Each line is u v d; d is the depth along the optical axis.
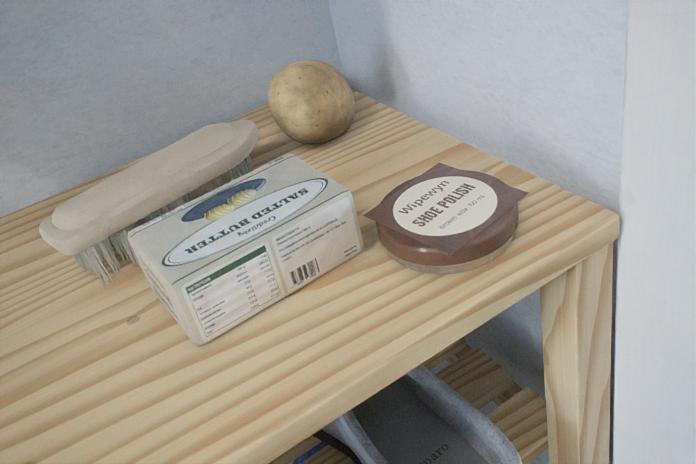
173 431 0.292
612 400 0.467
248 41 0.526
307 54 0.557
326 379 0.299
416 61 0.480
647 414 0.418
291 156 0.384
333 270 0.360
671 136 0.310
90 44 0.468
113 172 0.500
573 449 0.448
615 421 0.450
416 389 0.505
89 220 0.375
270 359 0.316
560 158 0.400
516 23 0.381
